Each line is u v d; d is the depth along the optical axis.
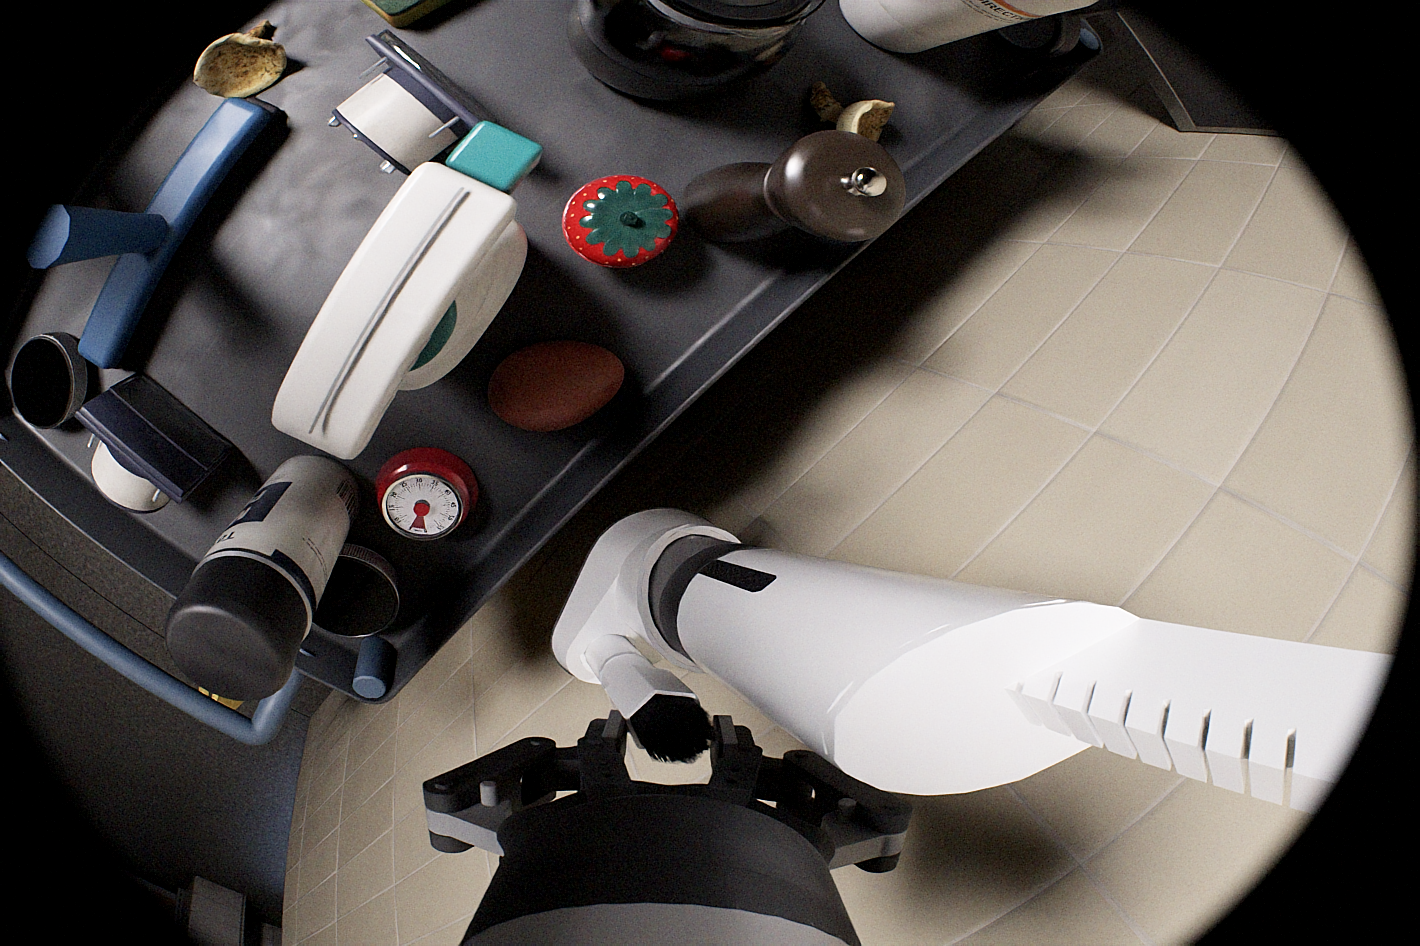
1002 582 0.362
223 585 0.210
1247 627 0.222
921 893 0.253
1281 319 0.284
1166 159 0.461
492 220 0.111
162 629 1.110
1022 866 0.228
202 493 0.353
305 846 0.846
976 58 0.348
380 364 0.119
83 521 0.288
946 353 0.552
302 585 0.255
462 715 0.743
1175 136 0.467
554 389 0.339
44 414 0.260
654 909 0.073
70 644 1.030
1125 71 0.638
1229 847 0.155
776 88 0.337
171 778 1.290
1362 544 0.183
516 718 0.649
